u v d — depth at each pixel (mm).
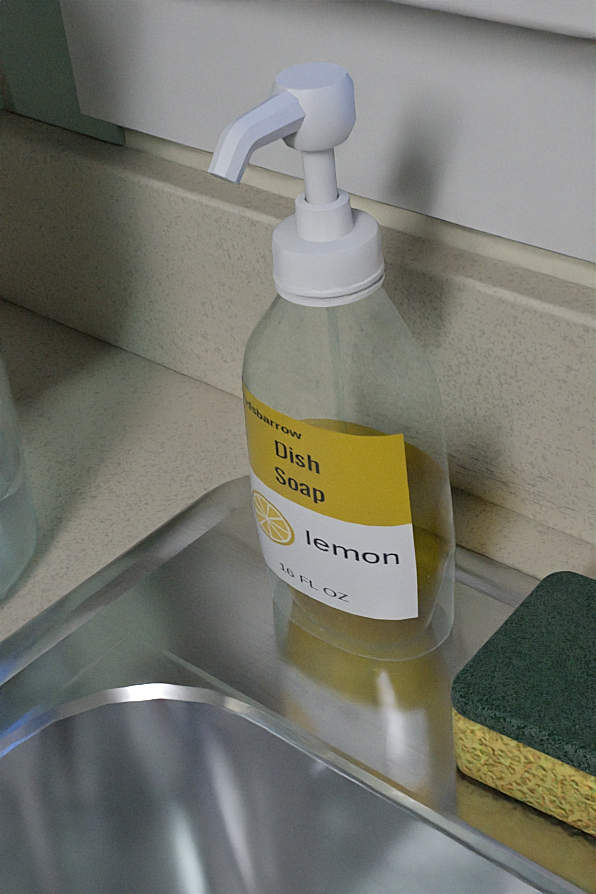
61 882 504
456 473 547
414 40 468
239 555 531
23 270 678
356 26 481
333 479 441
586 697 415
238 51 523
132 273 621
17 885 489
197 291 598
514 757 418
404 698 466
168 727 488
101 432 607
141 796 503
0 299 706
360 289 416
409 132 488
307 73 395
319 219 410
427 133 483
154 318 627
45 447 602
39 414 622
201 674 483
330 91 388
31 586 532
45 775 483
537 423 506
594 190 450
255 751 475
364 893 469
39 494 576
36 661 496
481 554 517
